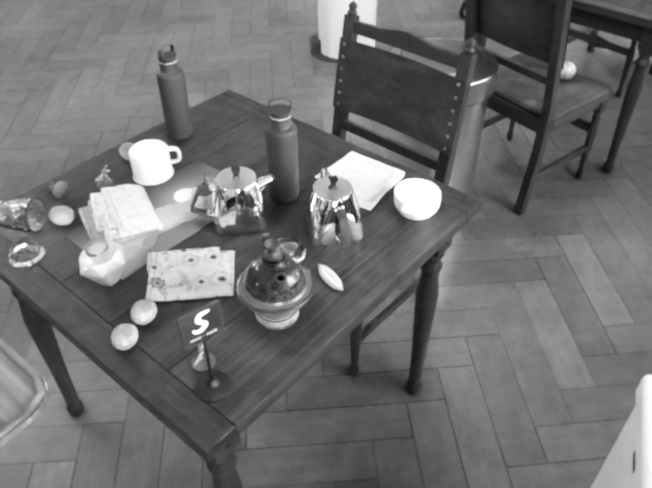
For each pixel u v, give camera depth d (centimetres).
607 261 250.9
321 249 144.0
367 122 331.4
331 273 135.7
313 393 205.0
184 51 398.1
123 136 322.8
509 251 255.7
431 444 190.8
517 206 271.6
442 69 231.4
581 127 280.6
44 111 343.1
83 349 123.9
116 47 403.9
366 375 210.2
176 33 419.3
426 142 192.9
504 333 223.4
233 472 128.2
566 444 190.1
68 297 133.0
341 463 186.3
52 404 201.7
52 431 194.3
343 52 199.8
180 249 144.2
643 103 346.9
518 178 293.5
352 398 203.4
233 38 412.2
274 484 181.4
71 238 146.8
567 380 207.9
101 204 152.6
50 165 303.7
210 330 106.6
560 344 219.4
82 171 167.7
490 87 235.0
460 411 199.4
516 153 309.2
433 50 179.5
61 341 221.4
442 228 149.3
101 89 361.2
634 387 205.4
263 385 116.1
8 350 118.3
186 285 134.2
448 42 249.1
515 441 191.2
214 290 132.4
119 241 144.6
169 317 128.7
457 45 247.0
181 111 173.1
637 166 300.8
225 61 386.7
